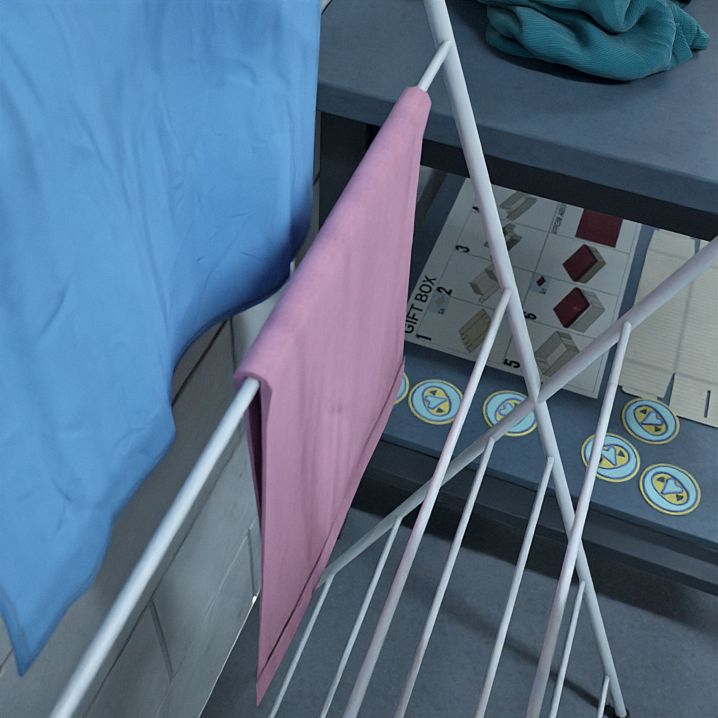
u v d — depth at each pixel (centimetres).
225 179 47.0
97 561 41.8
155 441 44.6
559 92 77.1
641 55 75.9
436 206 152.6
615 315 138.4
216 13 40.6
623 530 116.8
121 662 86.2
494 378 129.5
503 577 136.2
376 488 145.0
